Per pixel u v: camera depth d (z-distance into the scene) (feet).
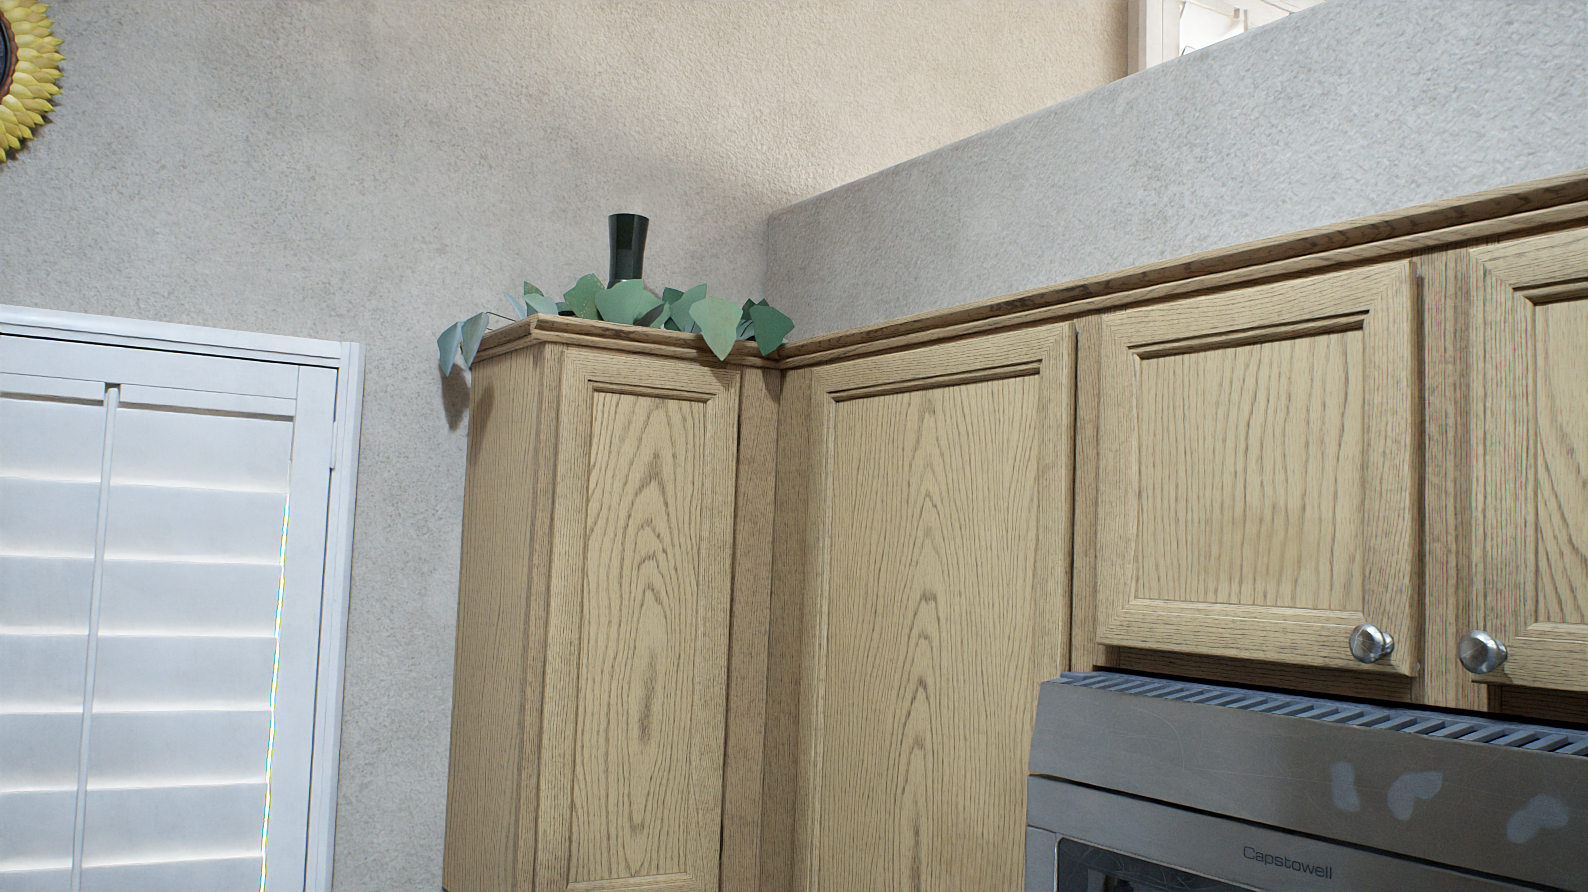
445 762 6.333
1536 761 2.837
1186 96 4.841
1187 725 3.665
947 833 4.876
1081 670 4.420
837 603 5.616
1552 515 3.083
